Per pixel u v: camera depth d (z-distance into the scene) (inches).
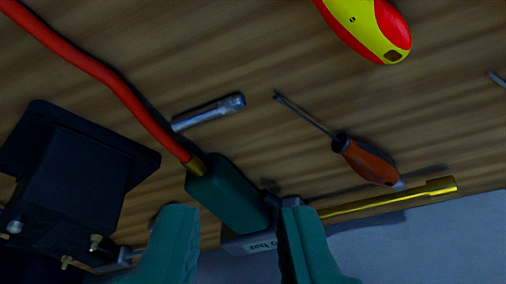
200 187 12.33
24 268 20.33
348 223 17.10
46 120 11.18
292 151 12.80
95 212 10.74
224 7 8.50
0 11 8.62
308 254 3.44
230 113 10.63
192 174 12.67
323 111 11.21
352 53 9.50
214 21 8.79
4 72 10.08
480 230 14.32
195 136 12.19
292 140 12.32
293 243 3.65
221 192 12.46
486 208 14.65
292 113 11.29
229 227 15.61
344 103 10.93
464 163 13.30
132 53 9.55
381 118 11.44
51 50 9.00
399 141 12.33
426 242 15.01
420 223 15.54
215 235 18.23
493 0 8.32
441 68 9.87
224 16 8.69
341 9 7.40
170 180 14.31
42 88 10.54
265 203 14.66
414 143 12.41
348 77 10.14
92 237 11.16
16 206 9.86
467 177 14.01
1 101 10.96
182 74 10.09
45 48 9.44
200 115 10.76
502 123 11.59
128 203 15.76
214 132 12.02
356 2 7.33
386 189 14.73
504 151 12.72
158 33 9.07
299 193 15.02
